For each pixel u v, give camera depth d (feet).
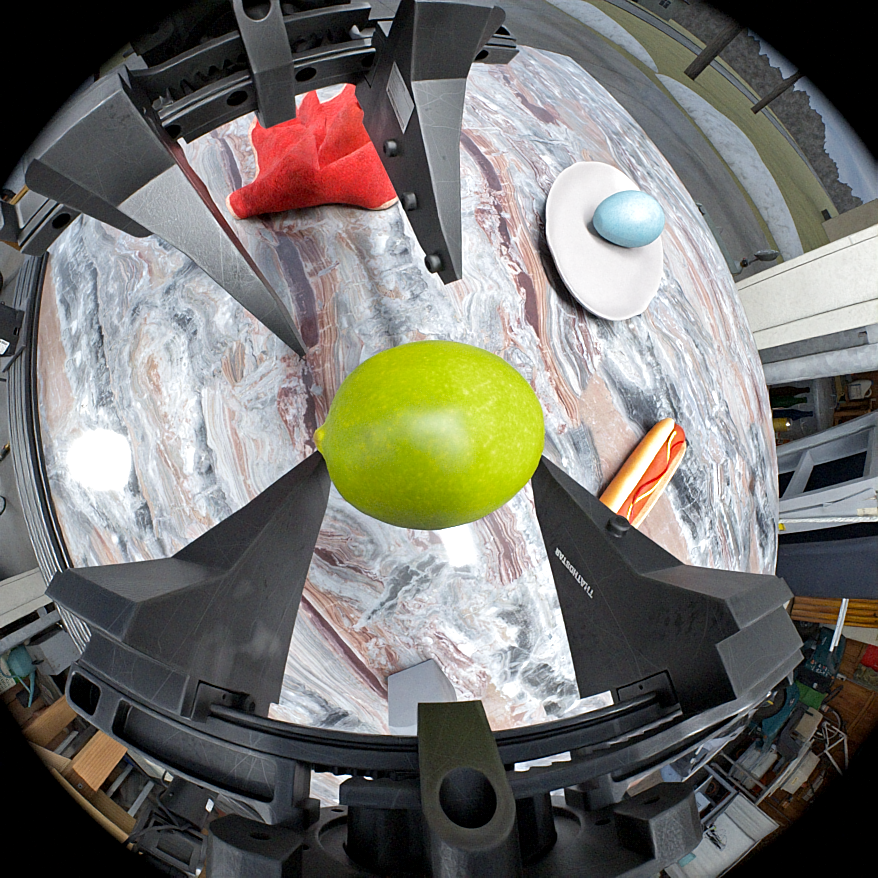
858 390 3.431
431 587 0.690
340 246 0.643
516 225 0.728
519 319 0.727
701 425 0.861
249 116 0.552
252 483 0.614
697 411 0.856
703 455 0.864
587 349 0.764
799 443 2.191
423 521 0.236
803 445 2.136
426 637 0.688
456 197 0.195
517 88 0.744
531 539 0.735
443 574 0.695
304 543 0.252
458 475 0.213
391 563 0.673
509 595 0.727
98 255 0.469
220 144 0.543
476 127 0.708
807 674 3.962
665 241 0.848
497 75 0.728
